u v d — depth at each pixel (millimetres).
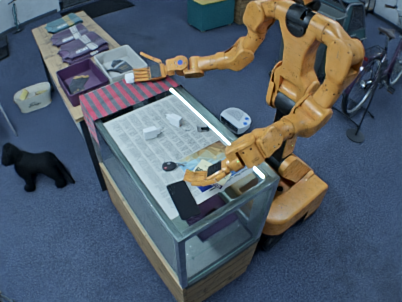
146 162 1278
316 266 1960
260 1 1250
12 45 4159
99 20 4581
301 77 1290
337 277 1893
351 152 2715
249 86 3358
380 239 2081
